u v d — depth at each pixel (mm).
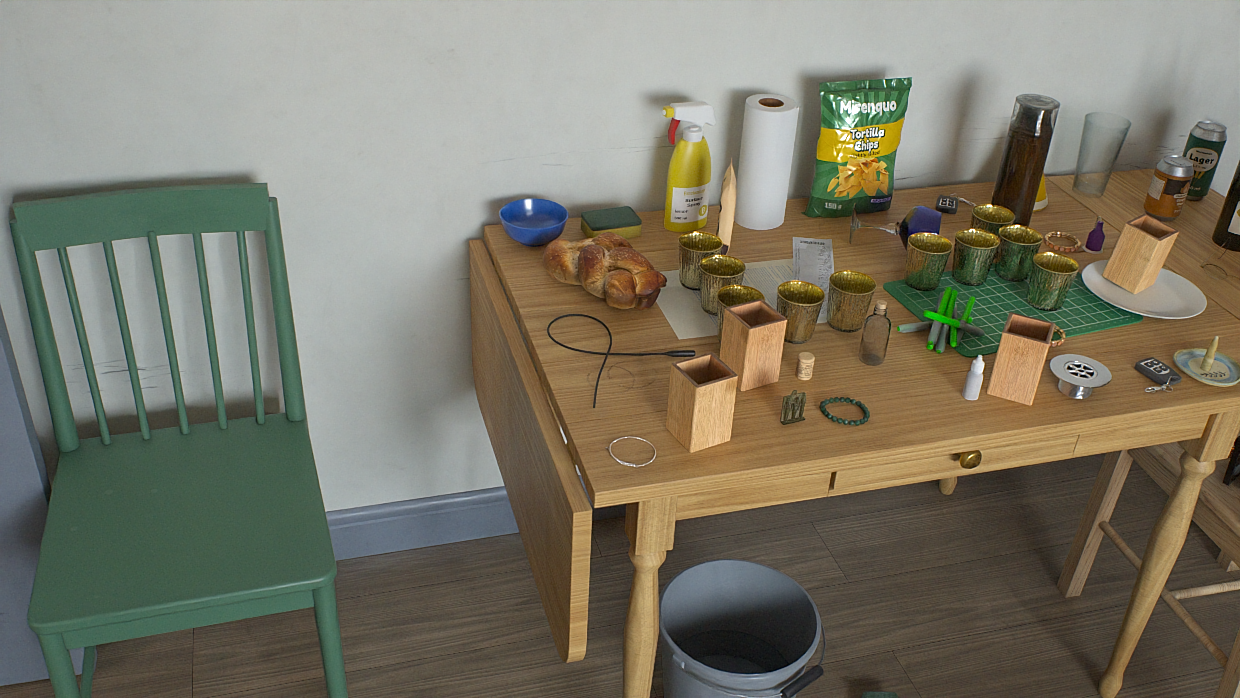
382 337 2199
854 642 2309
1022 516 2653
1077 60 2299
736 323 1675
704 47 2066
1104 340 1873
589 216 2085
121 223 1859
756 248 2082
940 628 2352
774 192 2105
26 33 1752
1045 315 1926
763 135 2045
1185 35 2339
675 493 1540
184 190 1859
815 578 2455
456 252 2147
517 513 1938
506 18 1941
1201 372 1795
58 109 1822
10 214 1887
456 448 2385
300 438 2030
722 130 2164
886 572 2480
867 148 2119
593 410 1651
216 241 2008
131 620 1691
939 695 2207
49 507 1855
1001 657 2294
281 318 1985
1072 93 2338
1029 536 2597
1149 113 2419
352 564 2426
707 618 2175
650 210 2213
